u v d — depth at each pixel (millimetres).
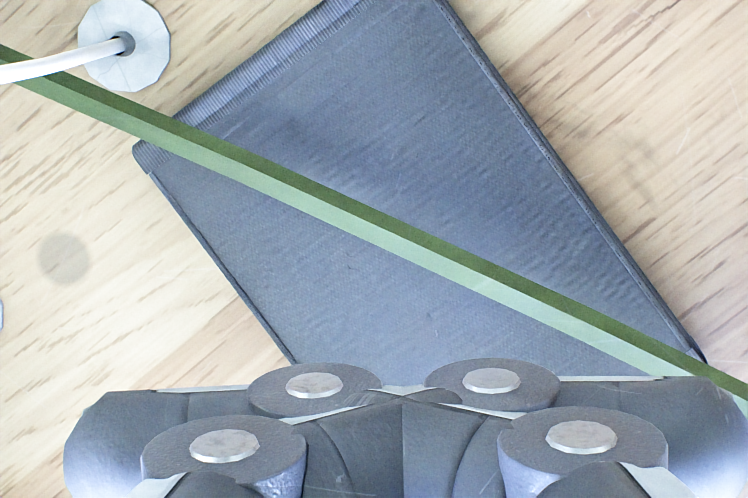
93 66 330
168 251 338
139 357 345
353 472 154
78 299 344
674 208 318
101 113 303
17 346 349
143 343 344
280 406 165
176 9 325
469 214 314
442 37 307
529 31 314
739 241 317
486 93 308
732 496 166
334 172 316
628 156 317
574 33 313
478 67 307
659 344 282
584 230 311
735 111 311
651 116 314
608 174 318
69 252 342
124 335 344
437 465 154
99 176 337
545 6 312
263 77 314
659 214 318
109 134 334
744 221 316
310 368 175
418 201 315
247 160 296
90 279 343
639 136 315
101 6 326
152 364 345
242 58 325
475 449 154
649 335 314
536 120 318
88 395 349
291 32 311
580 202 309
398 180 315
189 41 326
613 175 318
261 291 325
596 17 311
